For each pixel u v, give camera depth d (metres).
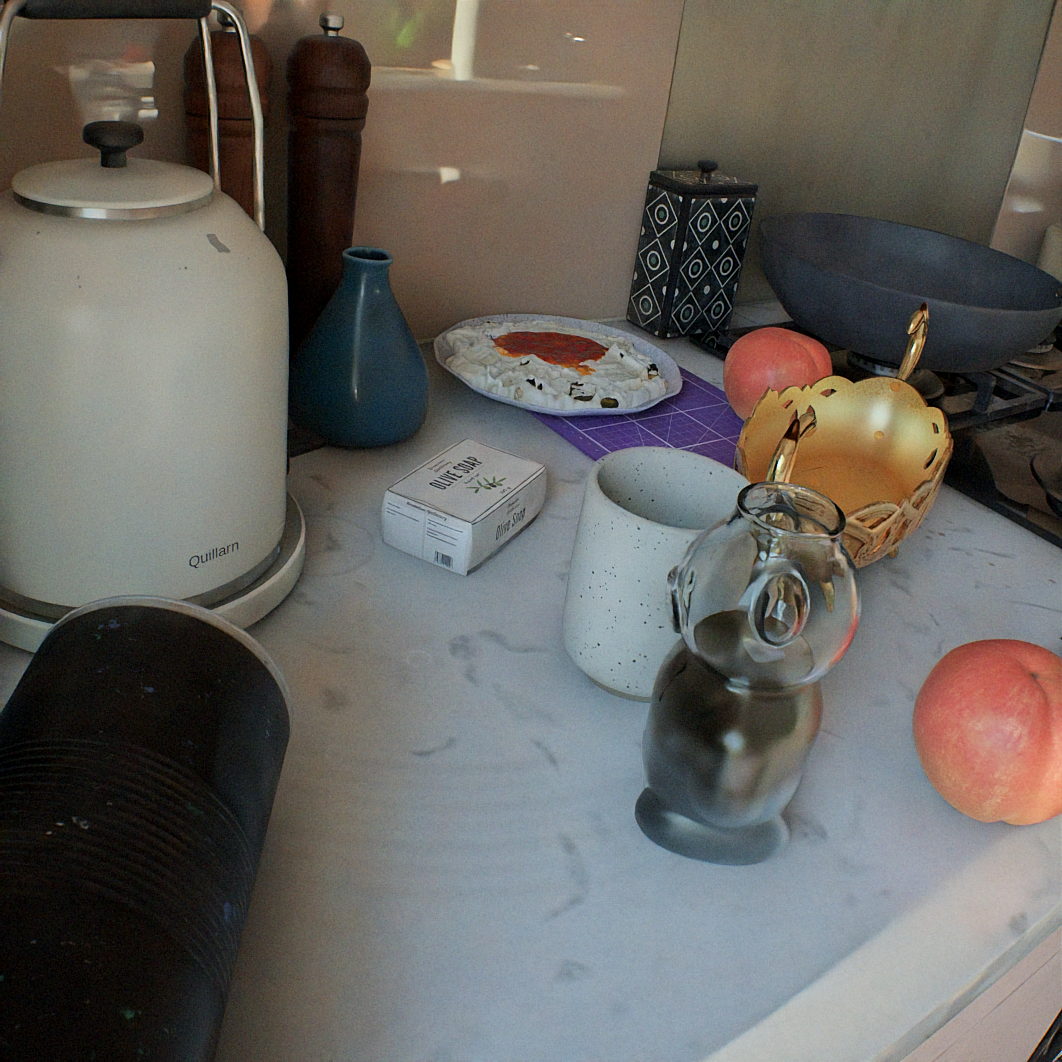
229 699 0.333
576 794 0.432
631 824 0.420
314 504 0.618
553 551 0.606
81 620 0.346
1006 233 1.347
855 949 0.374
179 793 0.289
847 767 0.467
